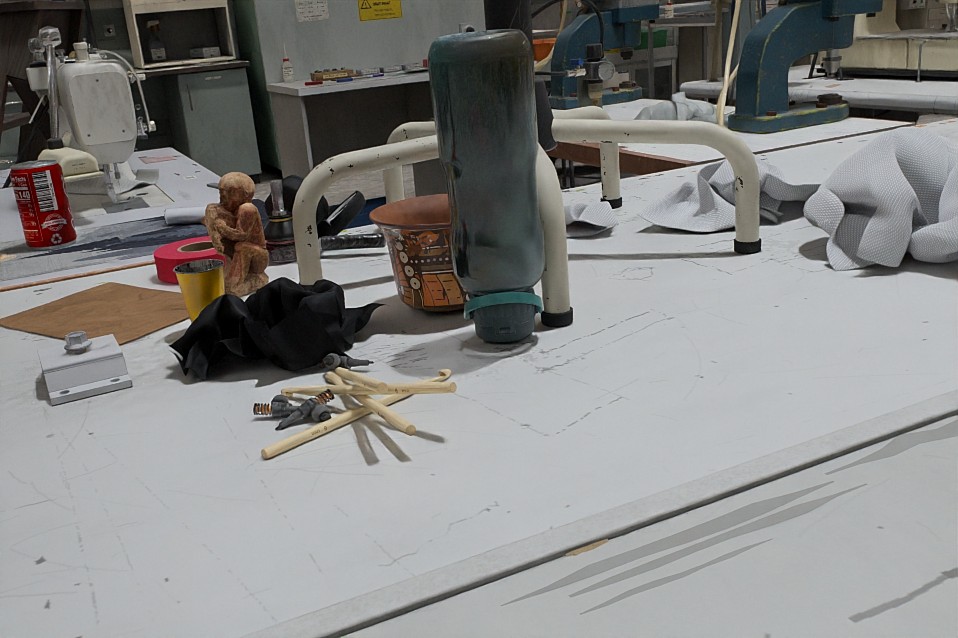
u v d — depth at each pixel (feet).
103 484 2.053
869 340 2.481
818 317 2.676
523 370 2.479
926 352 2.374
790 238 3.494
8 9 8.105
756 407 2.152
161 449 2.198
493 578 1.586
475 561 1.620
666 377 2.358
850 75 9.038
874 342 2.465
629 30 8.311
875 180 3.025
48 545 1.826
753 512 1.660
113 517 1.910
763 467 1.848
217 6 20.110
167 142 21.877
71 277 3.860
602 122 3.335
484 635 1.400
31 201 4.243
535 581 1.518
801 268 3.131
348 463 2.053
